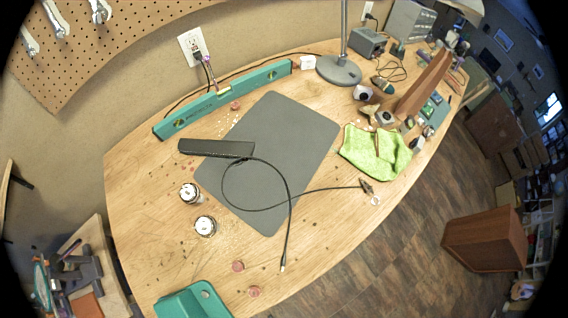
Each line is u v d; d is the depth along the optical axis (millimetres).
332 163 379
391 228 1115
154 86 392
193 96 469
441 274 873
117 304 299
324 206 339
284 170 369
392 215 1159
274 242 309
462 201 1154
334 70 485
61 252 309
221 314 228
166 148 393
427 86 312
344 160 382
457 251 848
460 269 844
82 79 192
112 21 164
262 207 335
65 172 282
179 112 378
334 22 571
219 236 310
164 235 302
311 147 392
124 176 356
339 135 410
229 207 334
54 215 281
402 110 416
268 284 272
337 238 310
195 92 471
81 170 345
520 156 932
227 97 435
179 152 388
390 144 392
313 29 559
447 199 1181
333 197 346
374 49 514
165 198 338
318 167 372
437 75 268
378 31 756
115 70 266
